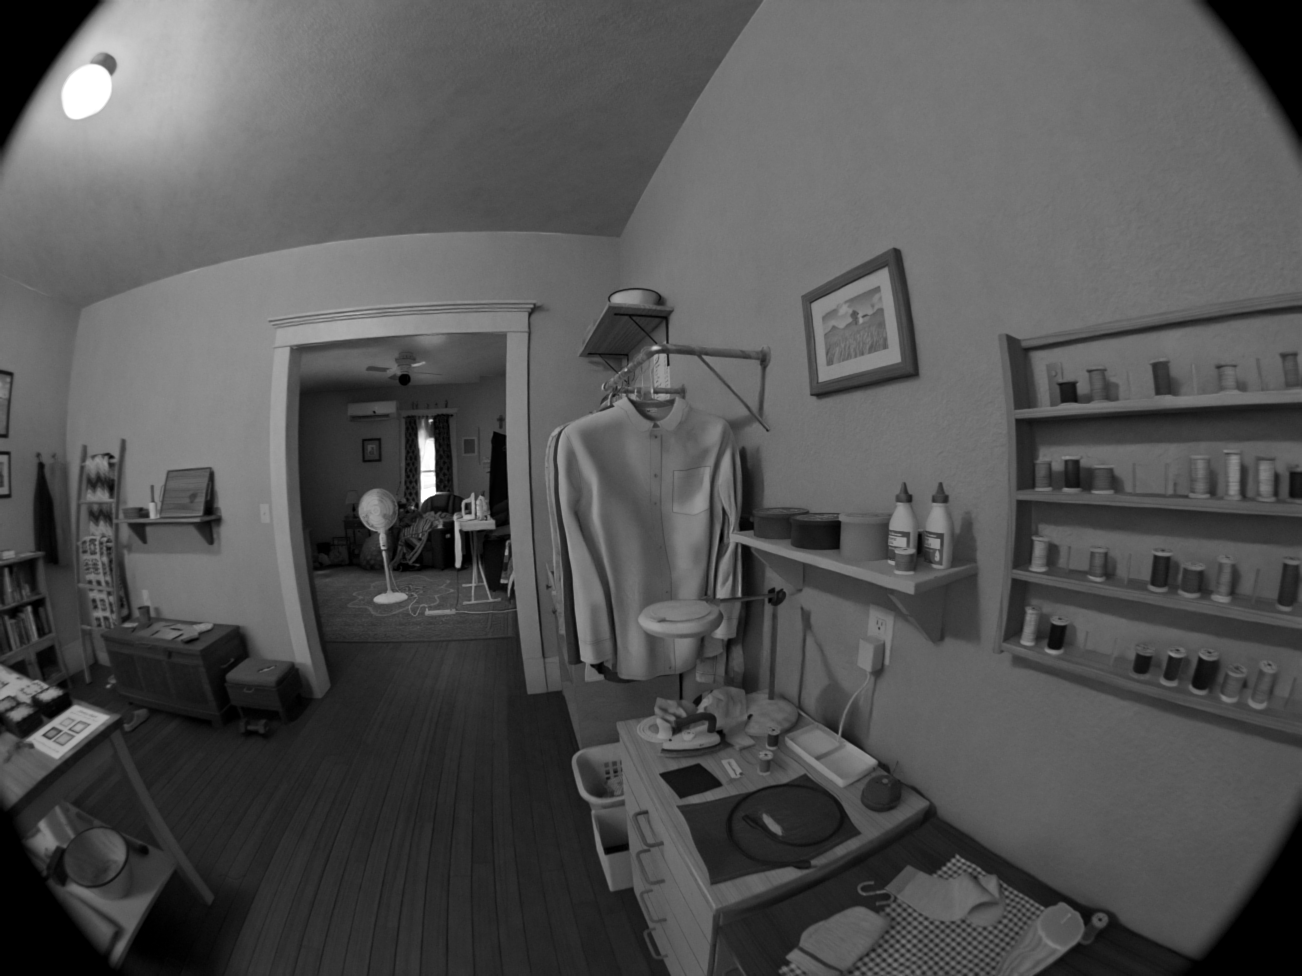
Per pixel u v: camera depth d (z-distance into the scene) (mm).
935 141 511
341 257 2071
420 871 992
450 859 1088
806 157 852
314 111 990
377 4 623
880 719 741
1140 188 219
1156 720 233
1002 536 518
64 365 1116
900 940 297
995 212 452
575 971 687
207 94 589
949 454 616
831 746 785
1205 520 215
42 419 931
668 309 1765
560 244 2505
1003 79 337
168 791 775
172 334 1652
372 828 1142
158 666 1270
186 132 686
